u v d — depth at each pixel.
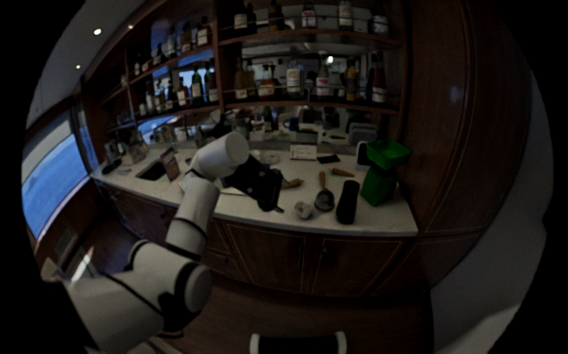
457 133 0.346
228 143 0.307
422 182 0.580
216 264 1.063
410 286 0.839
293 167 0.958
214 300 1.079
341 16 0.569
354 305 1.022
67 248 0.721
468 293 0.415
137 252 0.173
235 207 0.706
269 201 0.458
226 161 0.316
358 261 0.719
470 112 0.280
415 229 0.539
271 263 0.860
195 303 0.165
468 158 0.351
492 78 0.174
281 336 0.858
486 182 0.358
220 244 0.868
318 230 0.612
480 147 0.314
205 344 0.727
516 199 0.240
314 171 0.917
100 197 1.665
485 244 0.433
